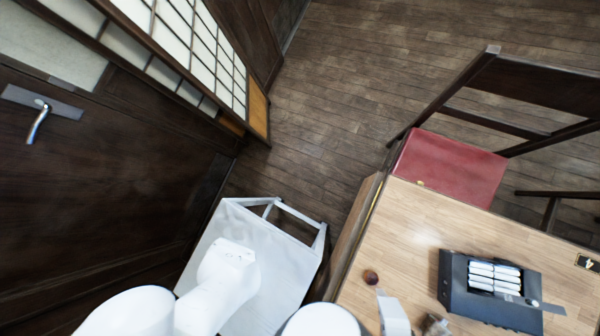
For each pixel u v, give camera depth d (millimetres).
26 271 603
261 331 506
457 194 701
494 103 1114
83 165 626
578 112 465
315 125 1355
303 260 514
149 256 1056
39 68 470
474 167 704
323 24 1496
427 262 476
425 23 1302
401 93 1253
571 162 982
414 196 510
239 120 901
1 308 584
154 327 219
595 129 476
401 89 1258
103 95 600
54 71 493
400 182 524
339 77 1379
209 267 475
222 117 1089
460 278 412
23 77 454
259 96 1235
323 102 1373
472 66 484
